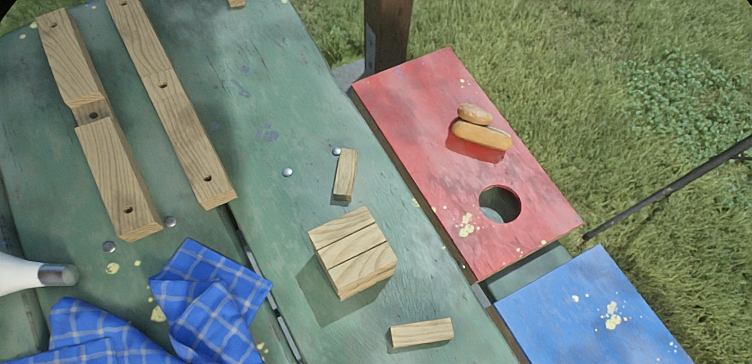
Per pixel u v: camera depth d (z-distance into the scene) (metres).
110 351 0.350
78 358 0.350
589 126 1.404
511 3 1.599
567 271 0.693
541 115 1.421
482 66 1.491
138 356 0.340
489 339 0.386
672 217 1.302
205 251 0.396
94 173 0.398
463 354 0.380
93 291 0.378
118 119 0.443
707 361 1.145
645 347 0.656
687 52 1.532
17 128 0.432
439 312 0.392
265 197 0.422
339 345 0.375
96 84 0.436
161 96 0.433
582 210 1.318
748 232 1.294
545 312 0.665
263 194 0.423
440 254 0.412
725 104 1.493
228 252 0.399
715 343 1.186
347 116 0.464
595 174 1.331
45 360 0.350
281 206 0.420
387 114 0.782
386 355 0.375
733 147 0.850
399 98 0.797
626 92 1.499
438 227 0.736
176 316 0.360
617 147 1.366
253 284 0.388
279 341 0.374
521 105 1.434
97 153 0.405
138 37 0.458
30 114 0.439
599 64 1.548
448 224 0.709
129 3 0.474
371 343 0.378
